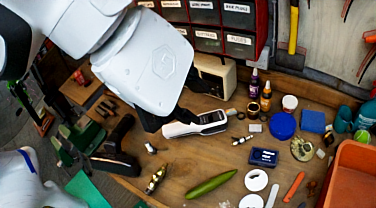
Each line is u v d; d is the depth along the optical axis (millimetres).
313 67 594
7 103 3122
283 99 695
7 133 2326
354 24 380
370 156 375
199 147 682
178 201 561
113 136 662
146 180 627
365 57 416
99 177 1628
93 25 143
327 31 464
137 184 620
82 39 147
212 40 685
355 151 394
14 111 2790
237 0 608
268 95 663
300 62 544
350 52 442
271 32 645
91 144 735
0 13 99
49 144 1992
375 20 353
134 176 621
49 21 121
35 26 120
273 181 544
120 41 170
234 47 636
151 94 212
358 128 518
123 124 725
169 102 232
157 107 220
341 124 540
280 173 556
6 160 358
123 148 730
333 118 629
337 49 477
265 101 681
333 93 617
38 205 371
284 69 722
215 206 531
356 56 434
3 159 353
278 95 770
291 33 514
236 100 794
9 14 102
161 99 223
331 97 635
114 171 630
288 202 477
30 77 3658
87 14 135
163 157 679
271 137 652
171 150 693
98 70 183
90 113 894
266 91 657
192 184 594
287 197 485
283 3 503
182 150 686
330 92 625
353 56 442
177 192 583
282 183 530
